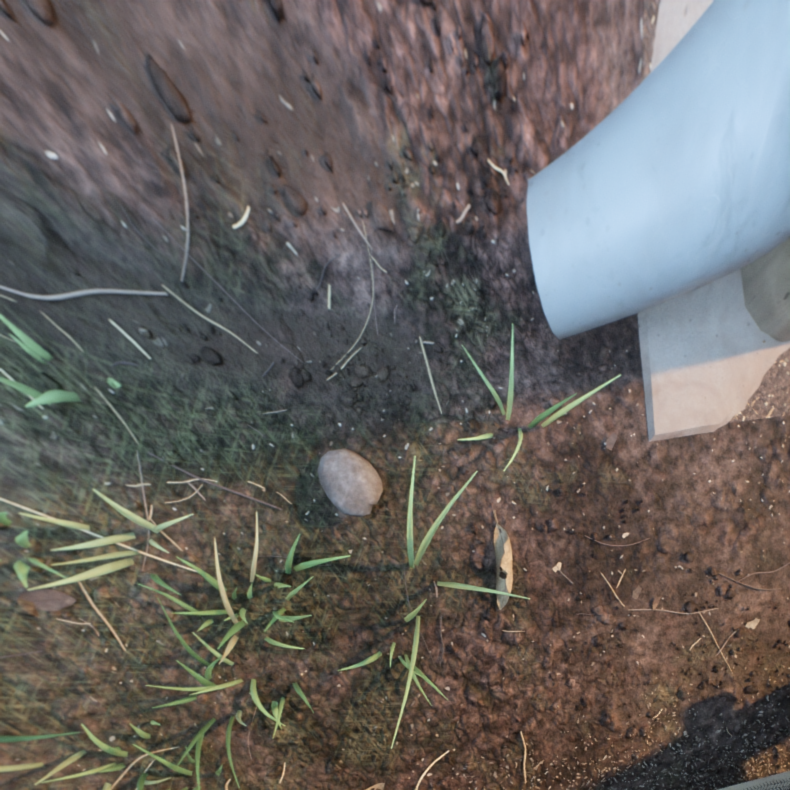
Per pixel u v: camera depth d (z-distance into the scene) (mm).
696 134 315
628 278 347
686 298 477
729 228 328
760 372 507
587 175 334
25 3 393
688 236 331
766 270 460
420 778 522
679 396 493
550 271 351
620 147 327
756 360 501
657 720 562
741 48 309
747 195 321
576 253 343
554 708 534
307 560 459
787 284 453
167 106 401
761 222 328
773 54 305
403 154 421
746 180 318
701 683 563
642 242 335
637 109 326
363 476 432
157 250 405
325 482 432
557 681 529
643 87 328
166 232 404
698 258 339
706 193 321
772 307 473
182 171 402
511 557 484
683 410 497
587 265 345
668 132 319
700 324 484
